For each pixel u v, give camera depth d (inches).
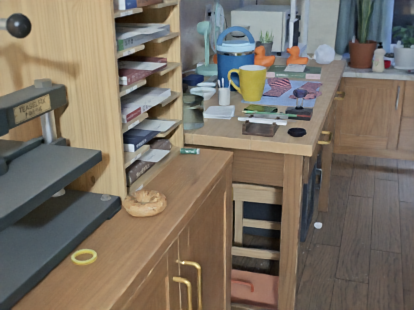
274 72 80.04
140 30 43.25
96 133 40.11
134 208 39.36
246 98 66.36
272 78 78.43
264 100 66.97
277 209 88.95
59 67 39.13
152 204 39.46
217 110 61.66
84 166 34.93
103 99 38.87
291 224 55.72
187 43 86.97
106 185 41.51
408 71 120.92
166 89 49.13
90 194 40.81
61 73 39.25
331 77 79.74
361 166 123.00
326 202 100.32
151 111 52.83
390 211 101.12
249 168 55.46
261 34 92.63
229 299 58.21
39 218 37.10
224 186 51.12
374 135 125.13
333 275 80.96
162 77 51.14
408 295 76.00
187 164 49.72
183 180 46.14
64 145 39.51
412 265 83.37
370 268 82.68
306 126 56.71
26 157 35.69
